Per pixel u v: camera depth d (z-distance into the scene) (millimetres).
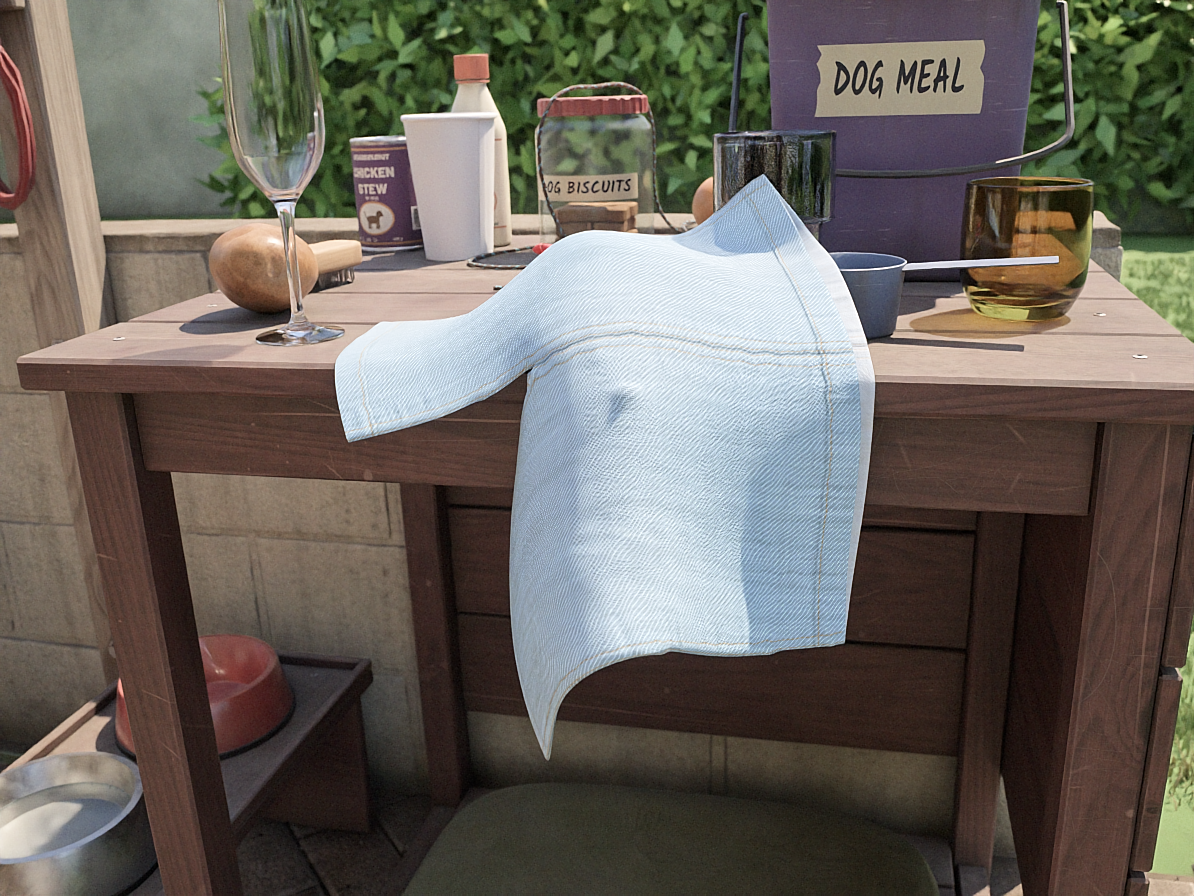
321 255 887
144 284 1330
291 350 690
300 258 768
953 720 1239
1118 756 633
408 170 1087
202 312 829
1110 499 589
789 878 1136
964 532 1177
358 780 1372
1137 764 632
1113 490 587
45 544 1494
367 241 1110
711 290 615
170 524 774
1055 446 599
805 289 629
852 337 598
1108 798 643
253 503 1393
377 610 1401
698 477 565
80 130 1269
